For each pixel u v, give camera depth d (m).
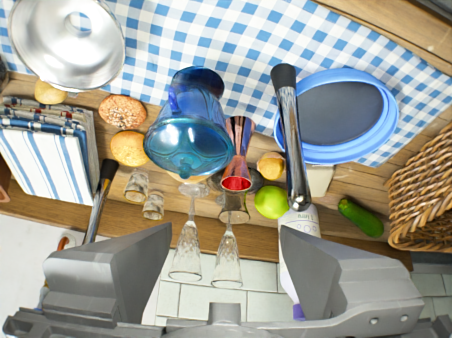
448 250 0.566
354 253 0.116
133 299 0.127
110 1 0.317
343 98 0.419
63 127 0.434
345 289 0.101
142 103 0.456
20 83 0.421
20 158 0.473
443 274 0.887
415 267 0.882
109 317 0.103
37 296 0.562
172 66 0.395
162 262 0.164
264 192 0.599
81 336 0.103
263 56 0.376
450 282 0.876
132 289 0.126
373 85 0.398
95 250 0.112
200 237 0.726
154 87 0.426
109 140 0.531
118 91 0.434
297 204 0.275
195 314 0.633
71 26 0.340
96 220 0.510
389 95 0.391
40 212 0.642
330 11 0.317
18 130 0.411
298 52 0.368
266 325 0.096
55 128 0.426
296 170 0.292
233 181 0.454
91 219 0.508
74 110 0.466
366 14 0.318
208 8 0.325
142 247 0.135
